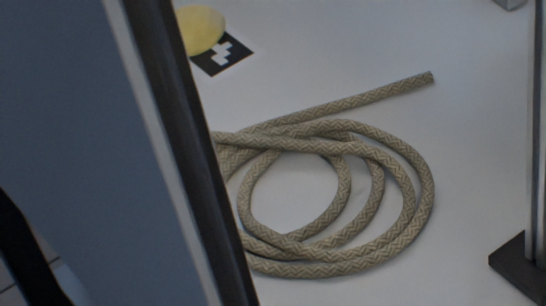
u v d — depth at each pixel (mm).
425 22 1035
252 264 825
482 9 1044
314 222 850
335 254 823
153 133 428
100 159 526
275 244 826
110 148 495
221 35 1034
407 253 837
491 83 969
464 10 1045
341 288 816
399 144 906
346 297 810
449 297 805
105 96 449
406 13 1047
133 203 521
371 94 953
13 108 646
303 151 898
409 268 826
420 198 876
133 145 457
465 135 924
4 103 663
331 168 906
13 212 1412
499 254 815
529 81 680
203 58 1016
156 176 454
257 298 534
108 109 457
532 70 671
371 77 984
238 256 506
